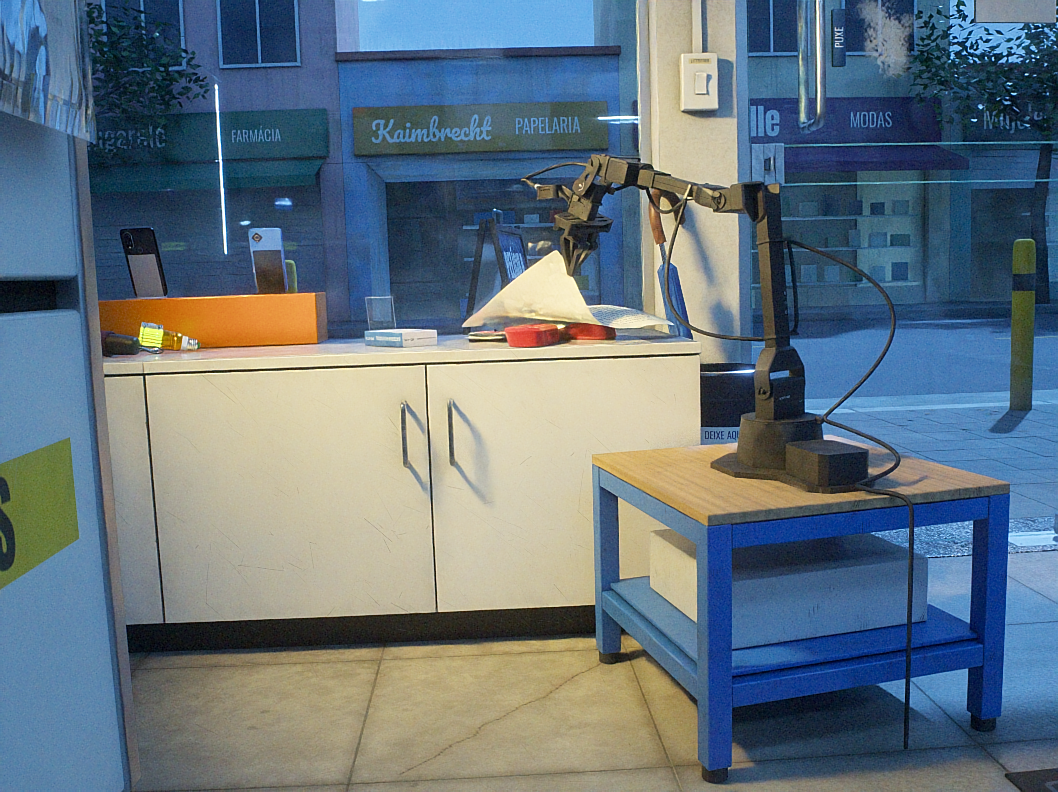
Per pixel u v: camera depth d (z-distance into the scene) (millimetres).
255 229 2087
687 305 2190
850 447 1400
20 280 304
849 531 1318
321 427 1761
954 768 1315
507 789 1310
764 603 1389
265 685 1679
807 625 1411
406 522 1789
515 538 1803
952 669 1387
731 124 2149
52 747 300
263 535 1778
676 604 1567
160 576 1784
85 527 334
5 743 271
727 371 2176
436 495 1786
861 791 1269
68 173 330
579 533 1808
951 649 1387
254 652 1834
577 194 1792
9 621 277
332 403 1757
